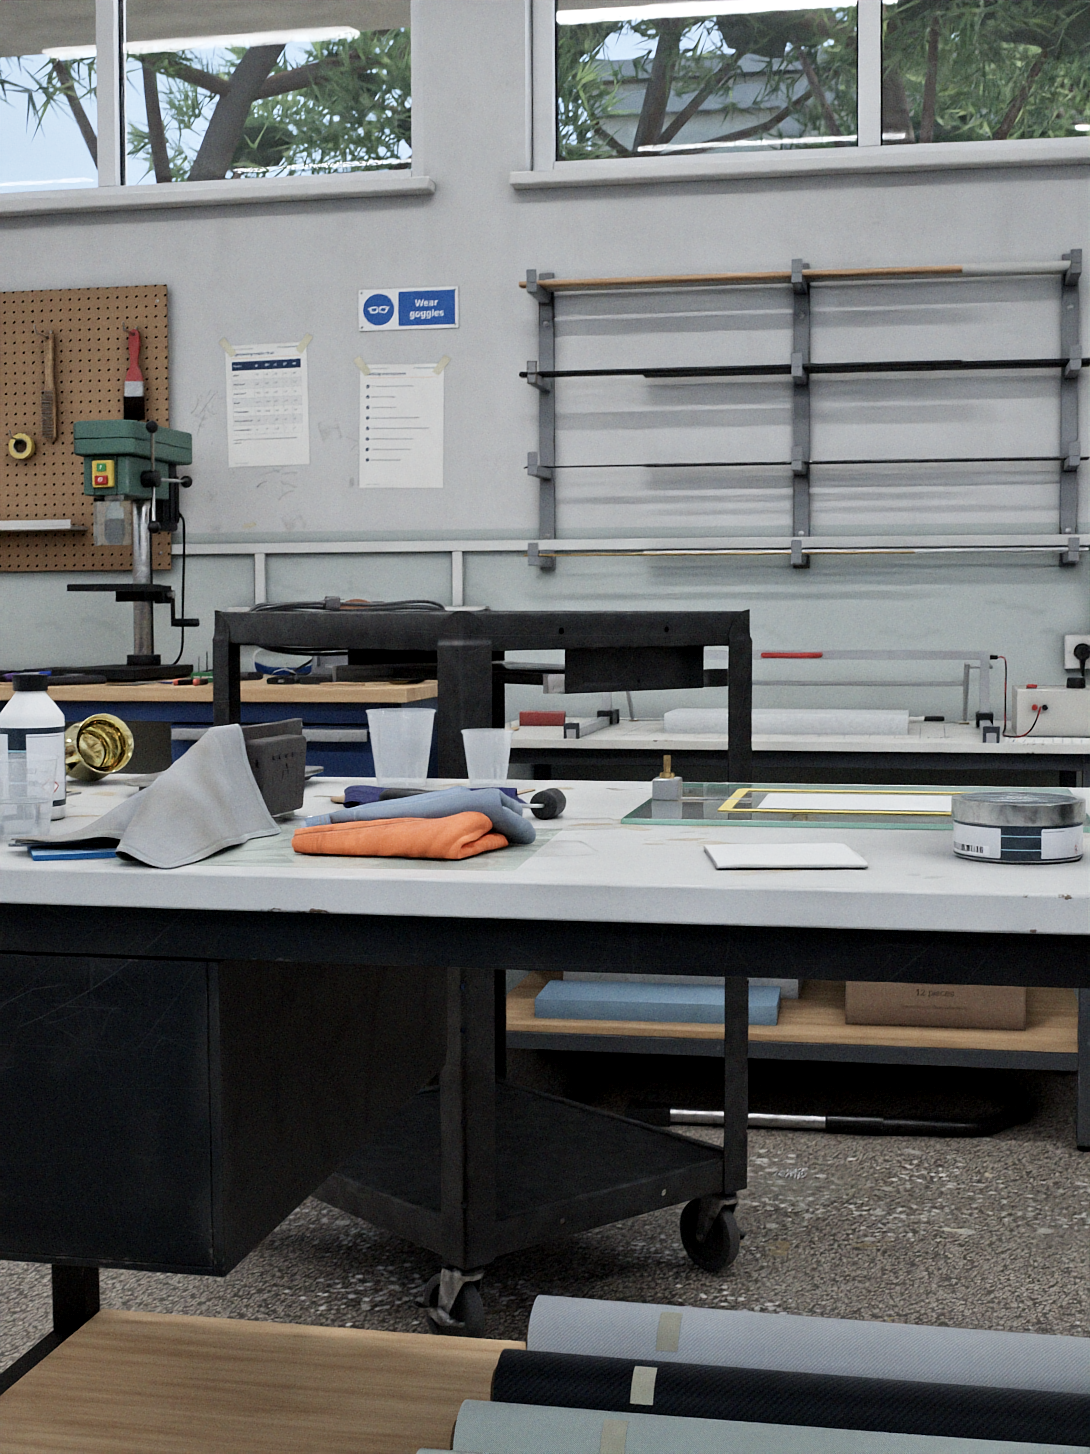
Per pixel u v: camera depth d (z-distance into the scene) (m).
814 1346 2.036
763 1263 3.016
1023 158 4.114
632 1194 2.790
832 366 4.154
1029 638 4.237
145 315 4.581
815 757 3.664
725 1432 1.815
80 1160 1.536
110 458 4.184
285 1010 1.659
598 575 4.423
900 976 1.394
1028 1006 3.954
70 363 4.628
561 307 4.399
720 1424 1.828
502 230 4.414
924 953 1.389
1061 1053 3.609
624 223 4.357
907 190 4.225
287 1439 1.979
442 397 4.468
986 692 3.971
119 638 4.673
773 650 4.055
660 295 4.351
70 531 4.657
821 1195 3.362
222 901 1.464
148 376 4.590
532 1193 2.768
